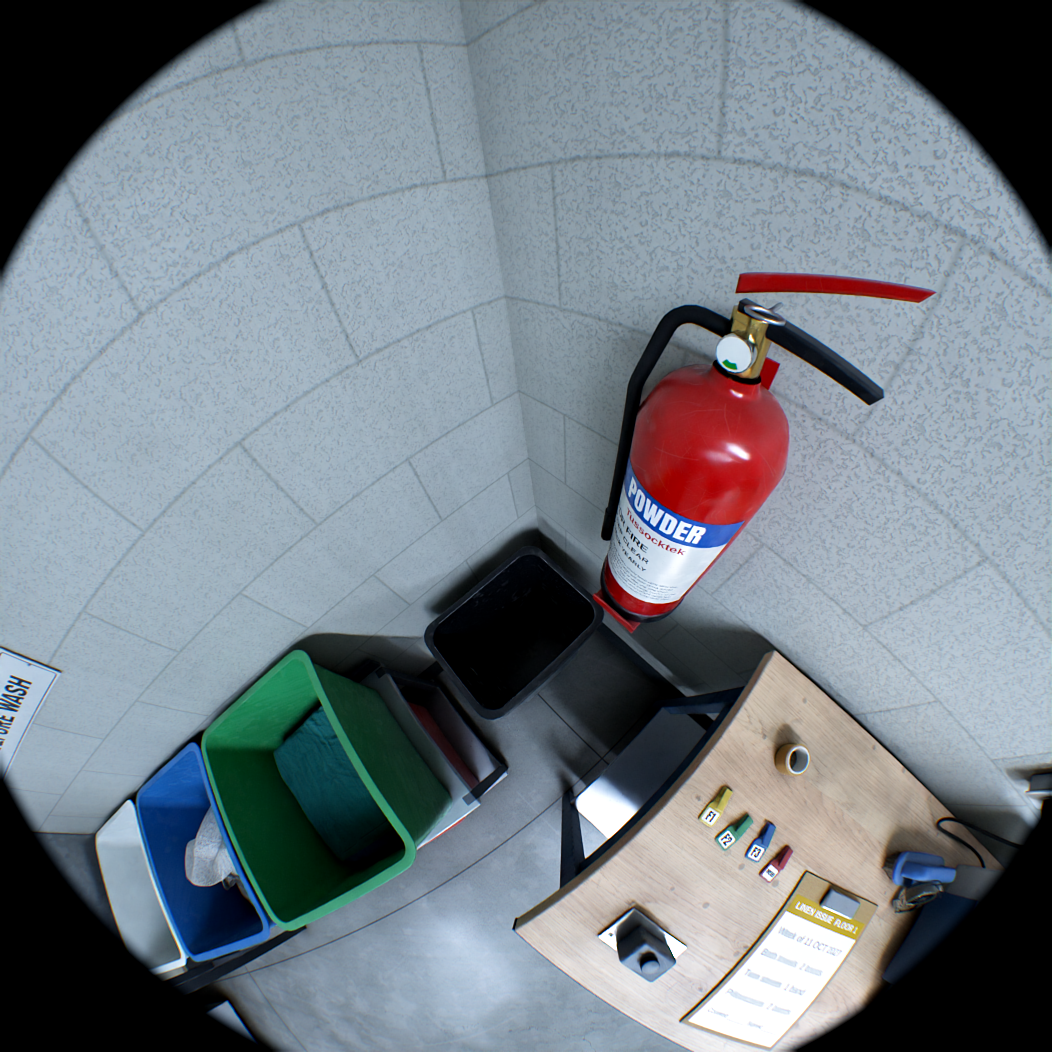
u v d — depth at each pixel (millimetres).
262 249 193
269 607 471
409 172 230
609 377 419
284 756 529
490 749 1063
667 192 184
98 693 205
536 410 622
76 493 142
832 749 304
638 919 219
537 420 644
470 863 789
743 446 185
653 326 310
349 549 553
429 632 749
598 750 1027
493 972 480
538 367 524
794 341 137
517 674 1229
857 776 262
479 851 820
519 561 869
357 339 346
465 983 439
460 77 154
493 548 941
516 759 1035
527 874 757
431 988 409
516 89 158
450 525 735
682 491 228
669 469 225
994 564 106
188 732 406
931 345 102
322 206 203
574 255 311
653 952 163
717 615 560
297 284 247
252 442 318
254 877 244
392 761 524
